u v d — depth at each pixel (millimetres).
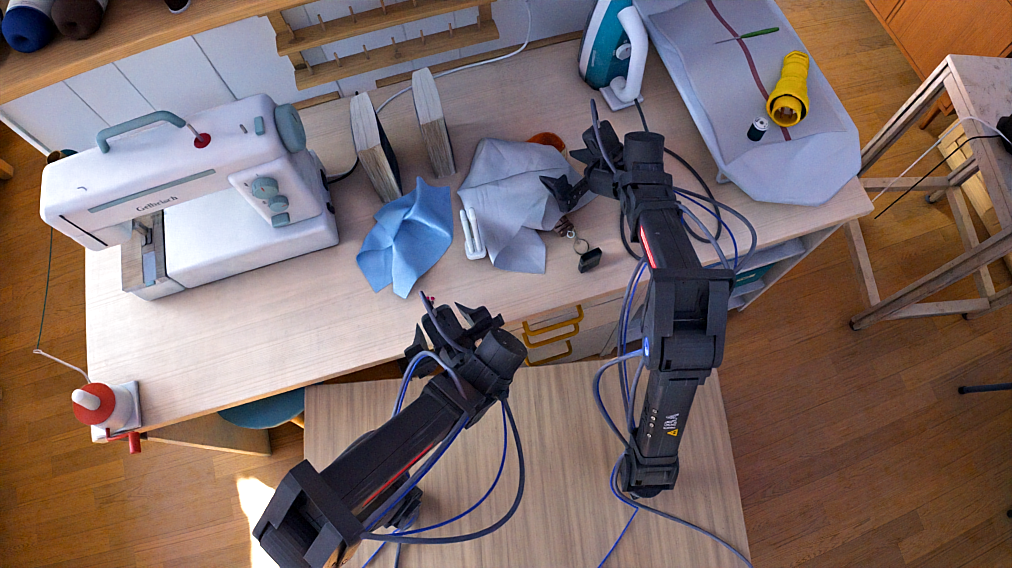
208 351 930
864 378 1653
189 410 893
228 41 929
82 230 760
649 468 786
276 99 1097
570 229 996
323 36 937
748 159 964
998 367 1660
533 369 988
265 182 785
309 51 1015
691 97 1011
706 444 942
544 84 1131
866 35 2159
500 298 967
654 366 647
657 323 628
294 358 927
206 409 895
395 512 764
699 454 936
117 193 725
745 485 1545
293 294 968
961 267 1211
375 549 879
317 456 932
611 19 970
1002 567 1436
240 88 1037
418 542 532
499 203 1006
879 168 1925
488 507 905
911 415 1610
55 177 727
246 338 939
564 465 930
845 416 1612
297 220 921
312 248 976
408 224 1015
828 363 1671
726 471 925
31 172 1918
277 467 1557
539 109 1108
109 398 839
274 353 930
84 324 1703
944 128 1997
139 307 957
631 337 1626
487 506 906
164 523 1490
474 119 1099
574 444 942
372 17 952
